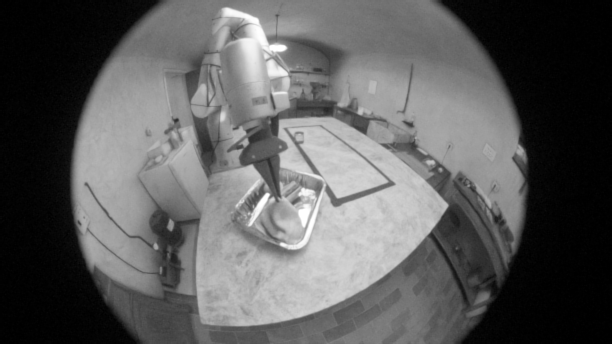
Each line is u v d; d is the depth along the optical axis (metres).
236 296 0.244
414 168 0.906
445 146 1.006
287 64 2.642
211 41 0.219
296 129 1.163
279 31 1.574
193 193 1.140
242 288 0.266
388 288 0.784
